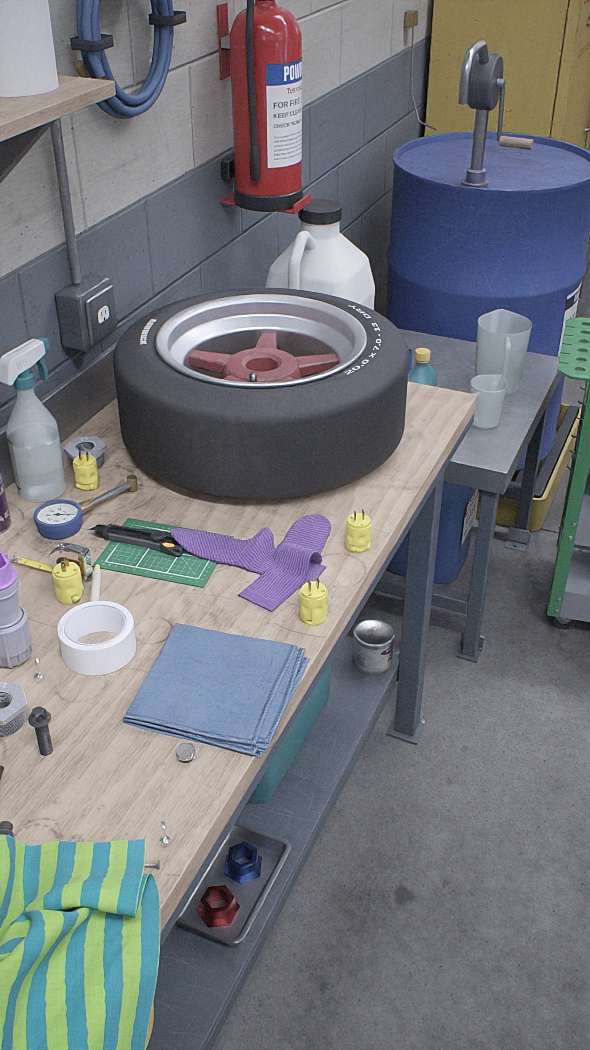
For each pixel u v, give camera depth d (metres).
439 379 2.679
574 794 2.314
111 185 1.840
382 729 2.475
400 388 1.691
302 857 1.938
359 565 1.537
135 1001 1.001
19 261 1.650
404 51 3.111
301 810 2.005
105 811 1.163
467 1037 1.859
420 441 1.835
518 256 2.764
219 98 2.128
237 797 1.206
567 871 2.147
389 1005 1.908
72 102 1.358
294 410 1.562
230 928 1.790
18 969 0.943
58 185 1.680
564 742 2.442
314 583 1.419
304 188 2.650
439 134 3.102
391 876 2.137
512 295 2.822
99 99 1.412
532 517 3.114
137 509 1.658
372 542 1.585
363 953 1.994
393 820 2.254
